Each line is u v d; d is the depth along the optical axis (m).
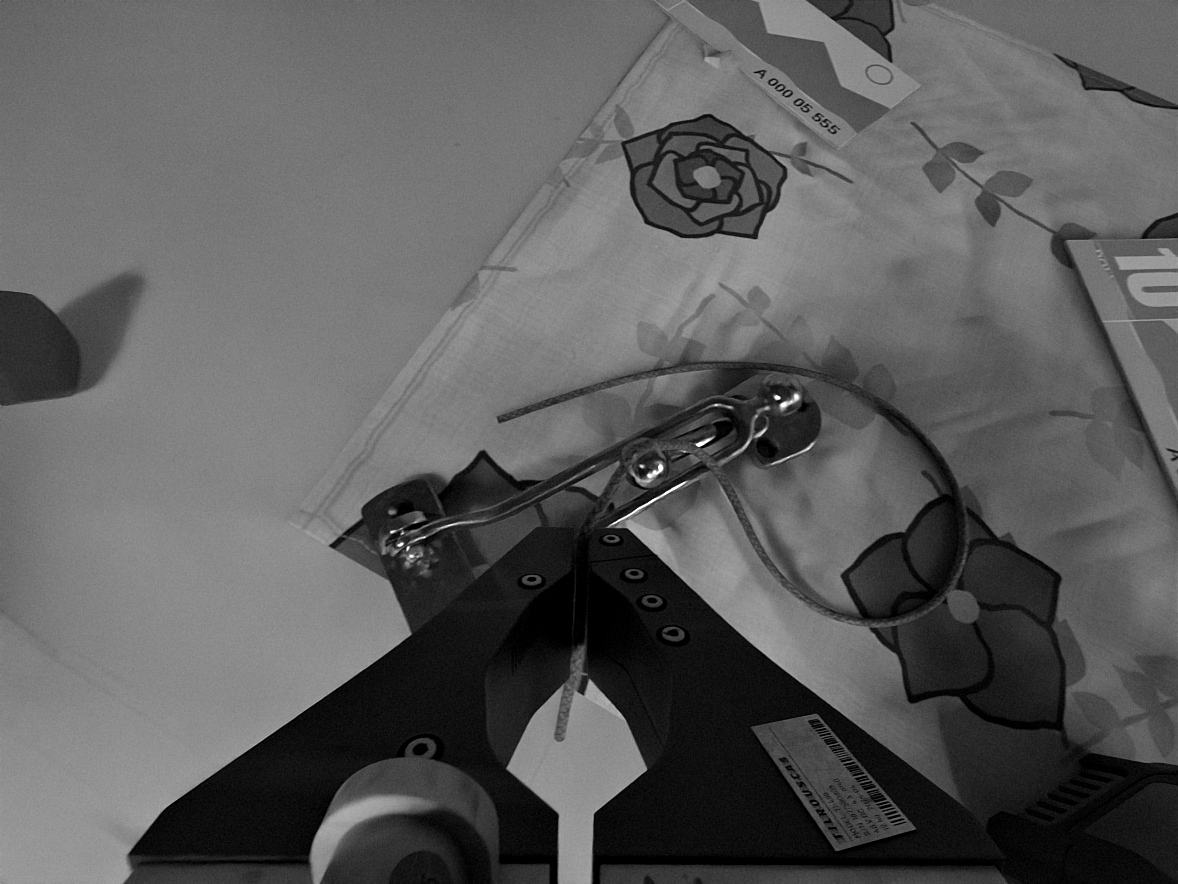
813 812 0.061
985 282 0.242
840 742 0.070
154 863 0.055
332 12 0.269
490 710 0.086
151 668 0.168
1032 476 0.212
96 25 0.255
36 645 0.168
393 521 0.166
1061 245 0.253
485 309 0.219
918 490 0.206
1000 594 0.195
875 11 0.300
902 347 0.227
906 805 0.062
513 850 0.056
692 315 0.225
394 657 0.084
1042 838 0.152
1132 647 0.192
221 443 0.193
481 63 0.265
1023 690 0.185
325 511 0.187
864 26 0.295
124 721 0.163
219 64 0.253
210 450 0.192
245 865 0.055
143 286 0.212
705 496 0.199
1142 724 0.184
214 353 0.205
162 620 0.173
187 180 0.230
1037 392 0.225
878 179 0.258
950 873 0.056
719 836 0.058
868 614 0.189
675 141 0.257
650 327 0.222
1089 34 0.308
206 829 0.057
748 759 0.068
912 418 0.217
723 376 0.217
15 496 0.182
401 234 0.229
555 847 0.057
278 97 0.249
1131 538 0.206
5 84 0.239
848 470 0.207
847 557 0.196
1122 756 0.180
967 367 0.226
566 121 0.257
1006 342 0.232
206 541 0.182
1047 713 0.183
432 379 0.207
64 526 0.180
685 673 0.083
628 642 0.103
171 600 0.175
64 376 0.188
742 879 0.055
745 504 0.199
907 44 0.292
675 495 0.199
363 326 0.213
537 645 0.105
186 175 0.231
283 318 0.212
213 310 0.211
